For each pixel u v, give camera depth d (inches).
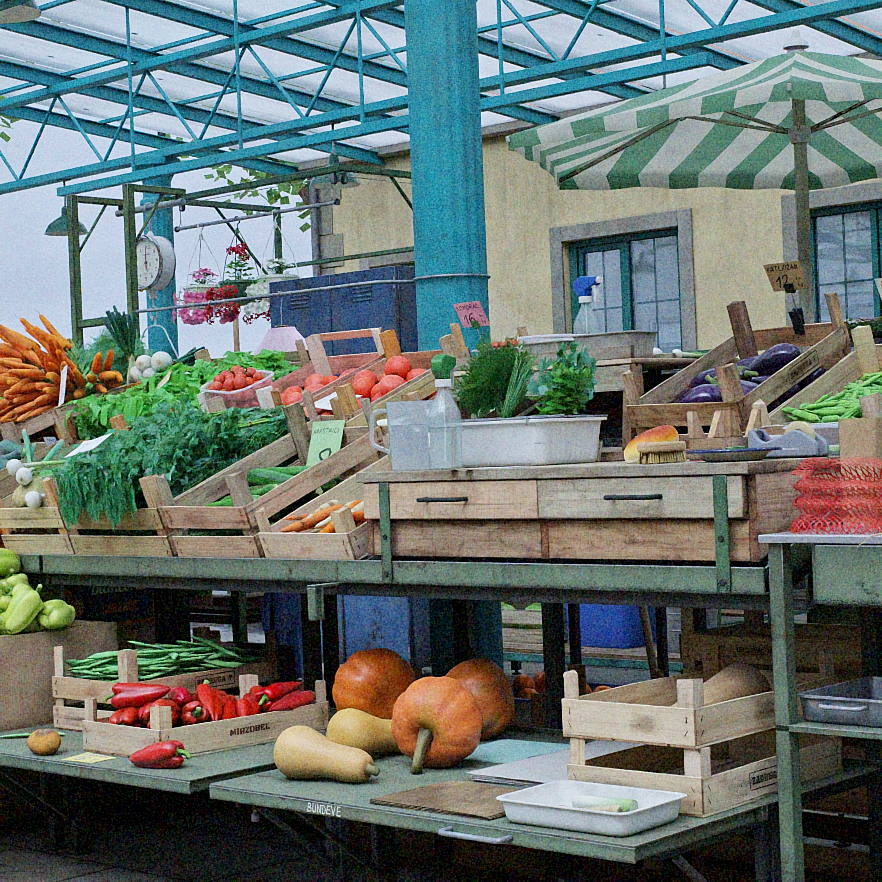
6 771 184.02
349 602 317.65
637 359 165.27
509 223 631.14
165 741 155.14
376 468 177.92
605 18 491.55
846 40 500.60
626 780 130.72
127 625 234.32
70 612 186.17
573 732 133.82
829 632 166.41
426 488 153.07
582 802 130.17
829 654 140.96
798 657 155.22
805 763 137.12
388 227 670.24
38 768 163.67
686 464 135.05
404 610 308.77
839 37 497.86
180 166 465.68
